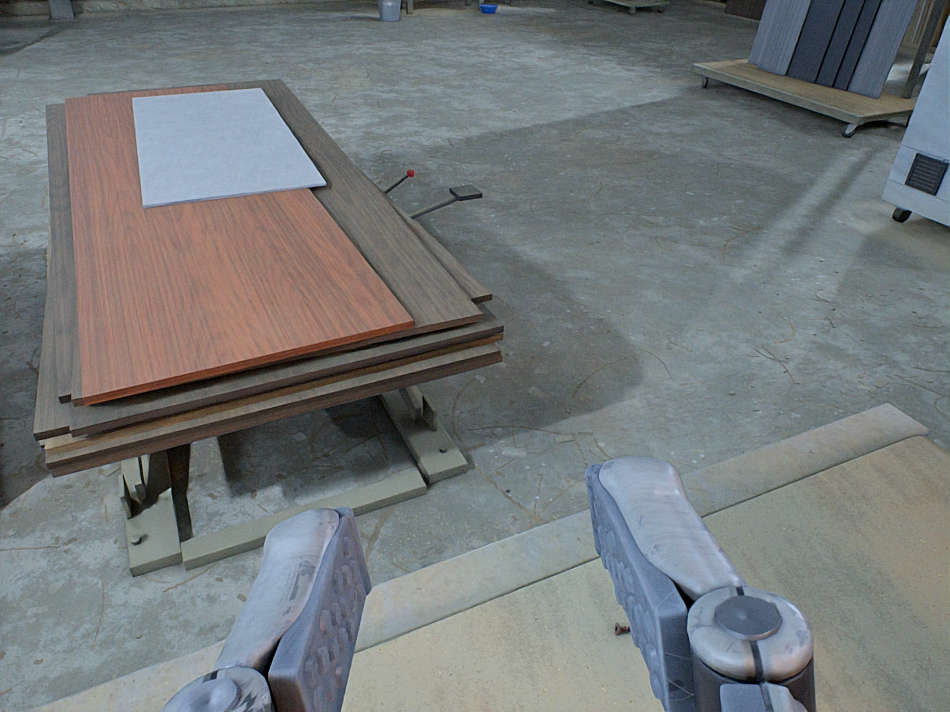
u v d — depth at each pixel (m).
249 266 1.634
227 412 1.360
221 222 1.835
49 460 1.242
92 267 1.616
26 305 2.553
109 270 1.605
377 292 1.542
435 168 3.819
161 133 2.415
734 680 0.068
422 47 6.482
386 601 0.522
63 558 1.622
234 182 2.048
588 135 4.353
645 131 4.441
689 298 2.678
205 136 2.396
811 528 0.565
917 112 3.038
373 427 2.023
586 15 8.135
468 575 0.543
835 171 3.881
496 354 1.557
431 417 1.942
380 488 1.775
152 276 1.585
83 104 2.723
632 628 0.090
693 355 2.357
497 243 3.051
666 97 5.141
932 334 2.493
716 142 4.278
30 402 2.092
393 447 1.954
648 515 0.093
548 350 2.367
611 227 3.211
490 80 5.482
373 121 4.523
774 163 3.976
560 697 0.445
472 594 0.528
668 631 0.077
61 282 1.628
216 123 2.521
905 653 0.475
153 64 5.726
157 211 1.887
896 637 0.485
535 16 8.020
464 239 3.079
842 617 0.497
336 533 0.104
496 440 1.985
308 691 0.080
